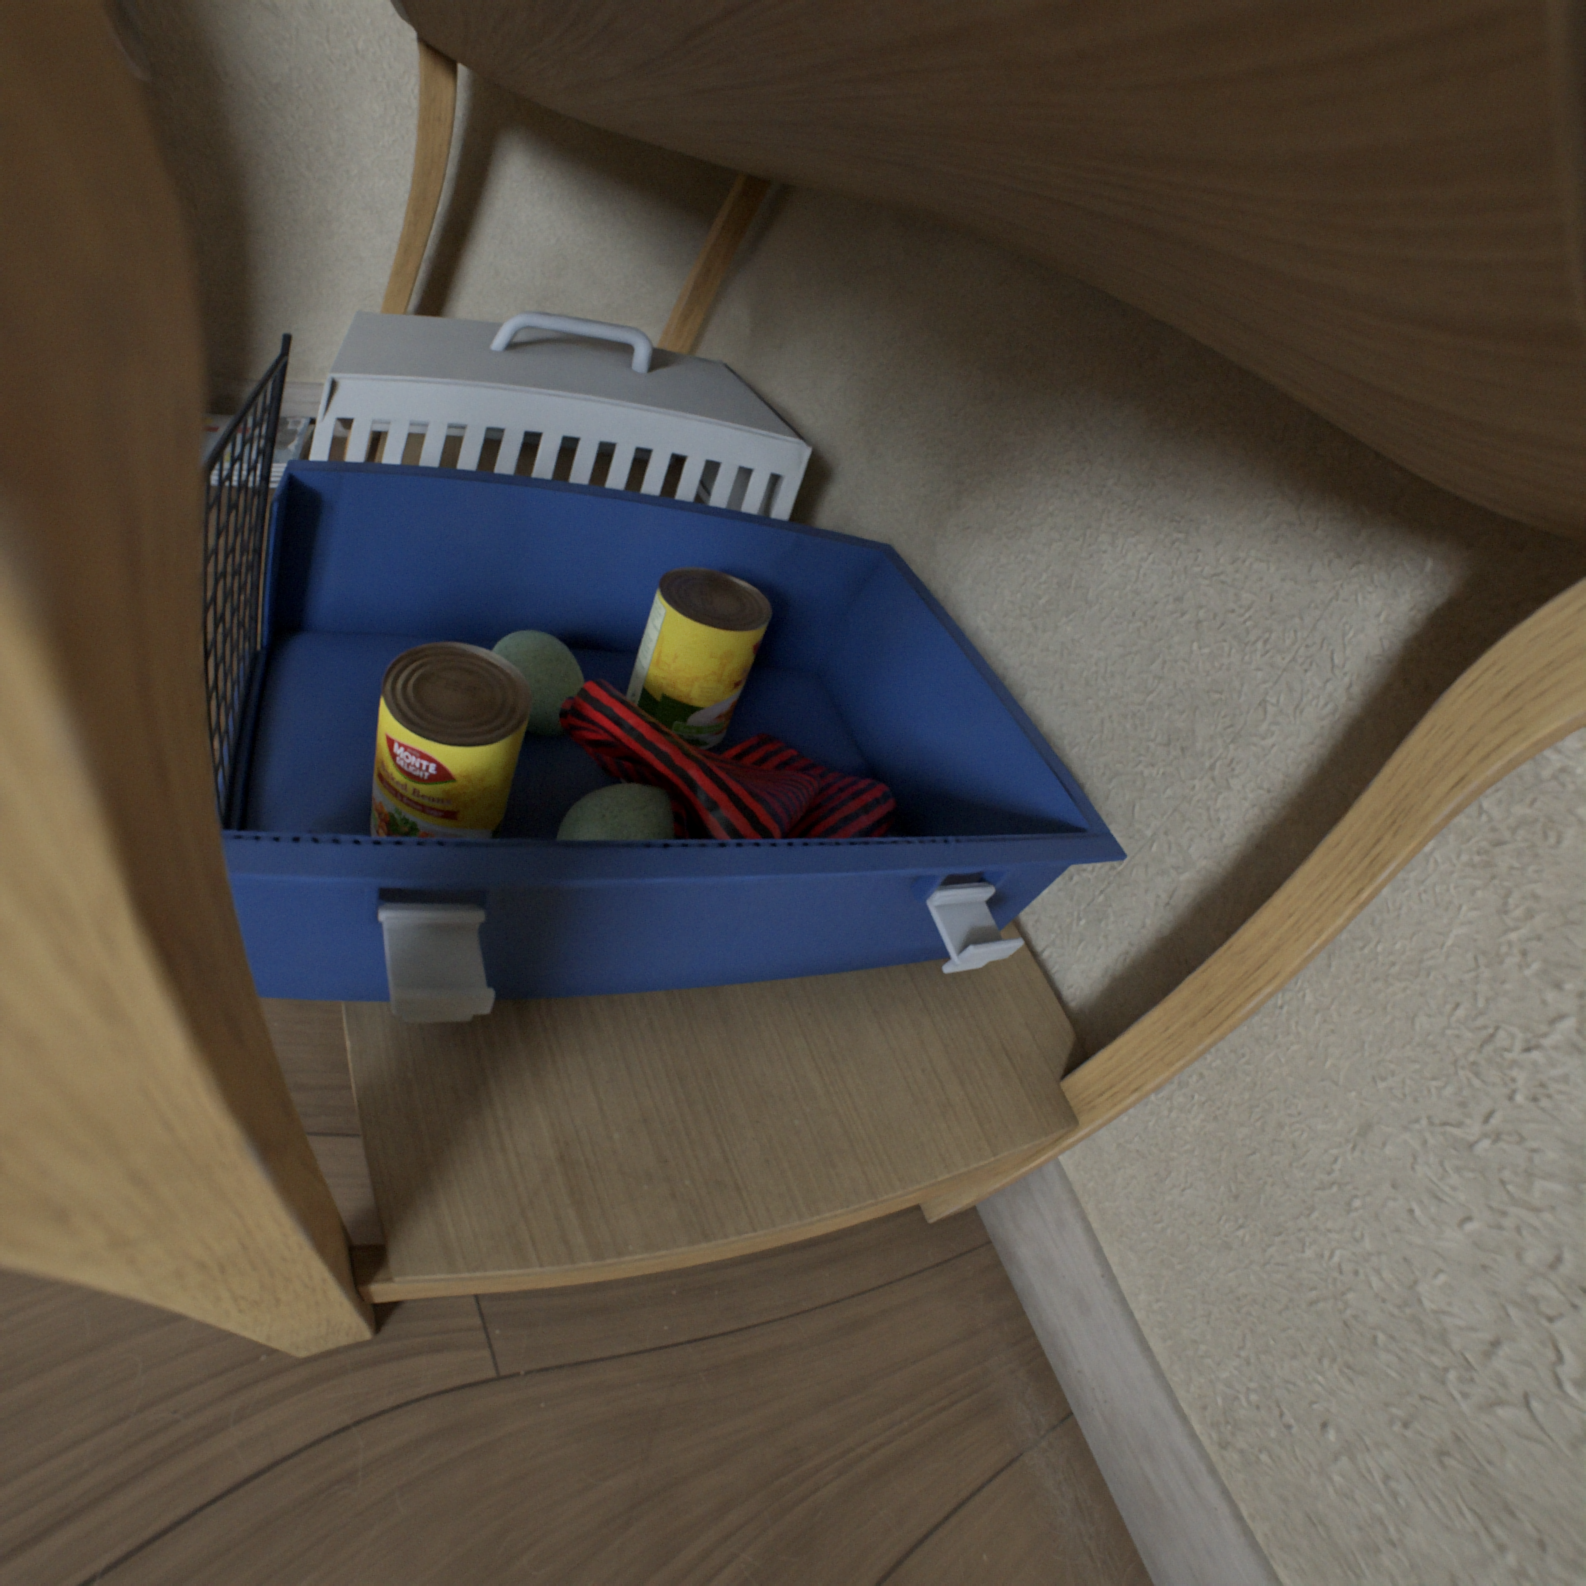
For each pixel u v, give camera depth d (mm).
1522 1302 287
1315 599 397
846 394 844
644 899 346
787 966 454
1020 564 628
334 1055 489
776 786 462
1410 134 101
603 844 308
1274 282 179
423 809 366
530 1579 311
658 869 310
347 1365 339
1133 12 104
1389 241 126
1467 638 309
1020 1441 438
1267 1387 366
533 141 886
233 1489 299
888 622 633
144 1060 72
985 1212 595
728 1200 350
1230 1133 422
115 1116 79
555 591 560
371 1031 337
